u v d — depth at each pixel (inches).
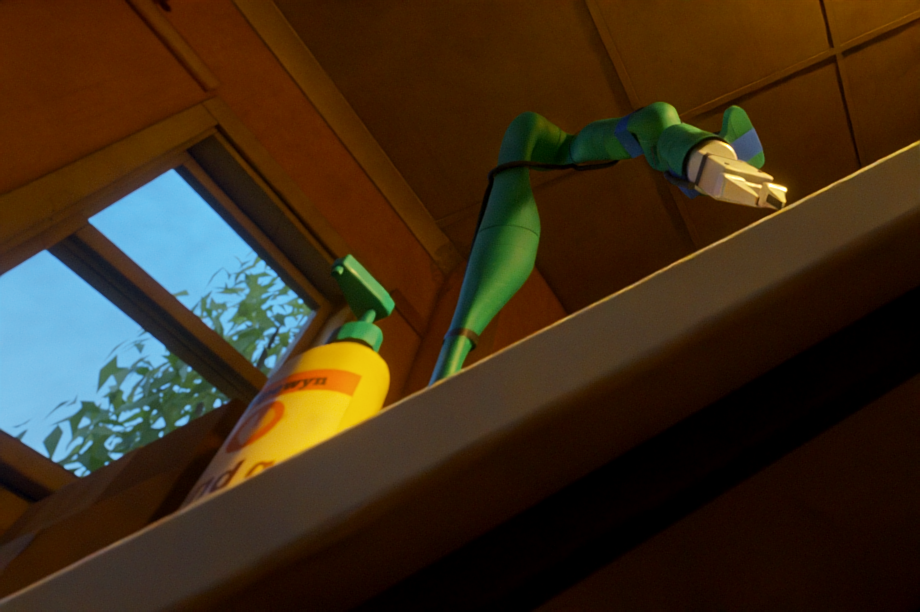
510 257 25.41
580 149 29.30
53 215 37.82
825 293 7.48
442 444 6.54
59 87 41.76
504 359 7.57
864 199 8.34
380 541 6.21
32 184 36.90
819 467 8.92
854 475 9.39
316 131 70.12
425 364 68.62
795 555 9.61
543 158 32.23
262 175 57.66
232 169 55.62
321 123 71.84
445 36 77.01
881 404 8.93
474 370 7.55
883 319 7.79
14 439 30.45
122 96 46.42
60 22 43.89
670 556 8.30
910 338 7.37
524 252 26.16
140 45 50.18
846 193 8.62
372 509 6.09
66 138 40.74
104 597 6.05
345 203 69.80
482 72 80.54
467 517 6.55
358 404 10.40
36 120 39.29
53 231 38.87
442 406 7.12
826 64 102.66
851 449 9.07
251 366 49.47
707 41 92.05
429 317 77.63
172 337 45.07
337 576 6.16
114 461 11.04
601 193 94.87
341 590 6.25
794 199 111.61
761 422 6.93
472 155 84.33
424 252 83.60
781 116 103.09
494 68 80.97
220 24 61.30
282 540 6.01
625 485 6.73
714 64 94.06
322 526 6.05
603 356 7.04
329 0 70.50
